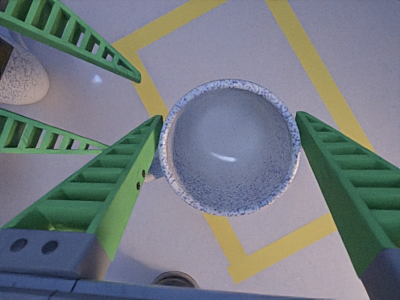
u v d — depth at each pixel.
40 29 0.146
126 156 0.109
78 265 0.065
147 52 0.347
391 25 0.334
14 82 0.281
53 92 0.352
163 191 0.342
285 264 0.334
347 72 0.335
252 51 0.341
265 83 0.340
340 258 0.331
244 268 0.335
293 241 0.333
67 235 0.072
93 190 0.092
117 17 0.350
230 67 0.342
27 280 0.066
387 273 0.059
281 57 0.339
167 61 0.346
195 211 0.340
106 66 0.152
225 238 0.337
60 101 0.351
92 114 0.349
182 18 0.346
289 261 0.333
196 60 0.344
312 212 0.333
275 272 0.334
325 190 0.096
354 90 0.334
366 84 0.334
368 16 0.336
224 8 0.344
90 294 0.056
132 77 0.156
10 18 0.131
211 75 0.343
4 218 0.351
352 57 0.335
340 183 0.083
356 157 0.094
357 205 0.073
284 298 0.057
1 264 0.066
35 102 0.343
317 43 0.338
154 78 0.346
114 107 0.347
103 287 0.063
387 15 0.335
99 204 0.083
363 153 0.098
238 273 0.335
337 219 0.085
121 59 0.151
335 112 0.335
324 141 0.113
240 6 0.343
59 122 0.350
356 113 0.334
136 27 0.349
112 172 0.099
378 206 0.080
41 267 0.064
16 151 0.136
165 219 0.341
